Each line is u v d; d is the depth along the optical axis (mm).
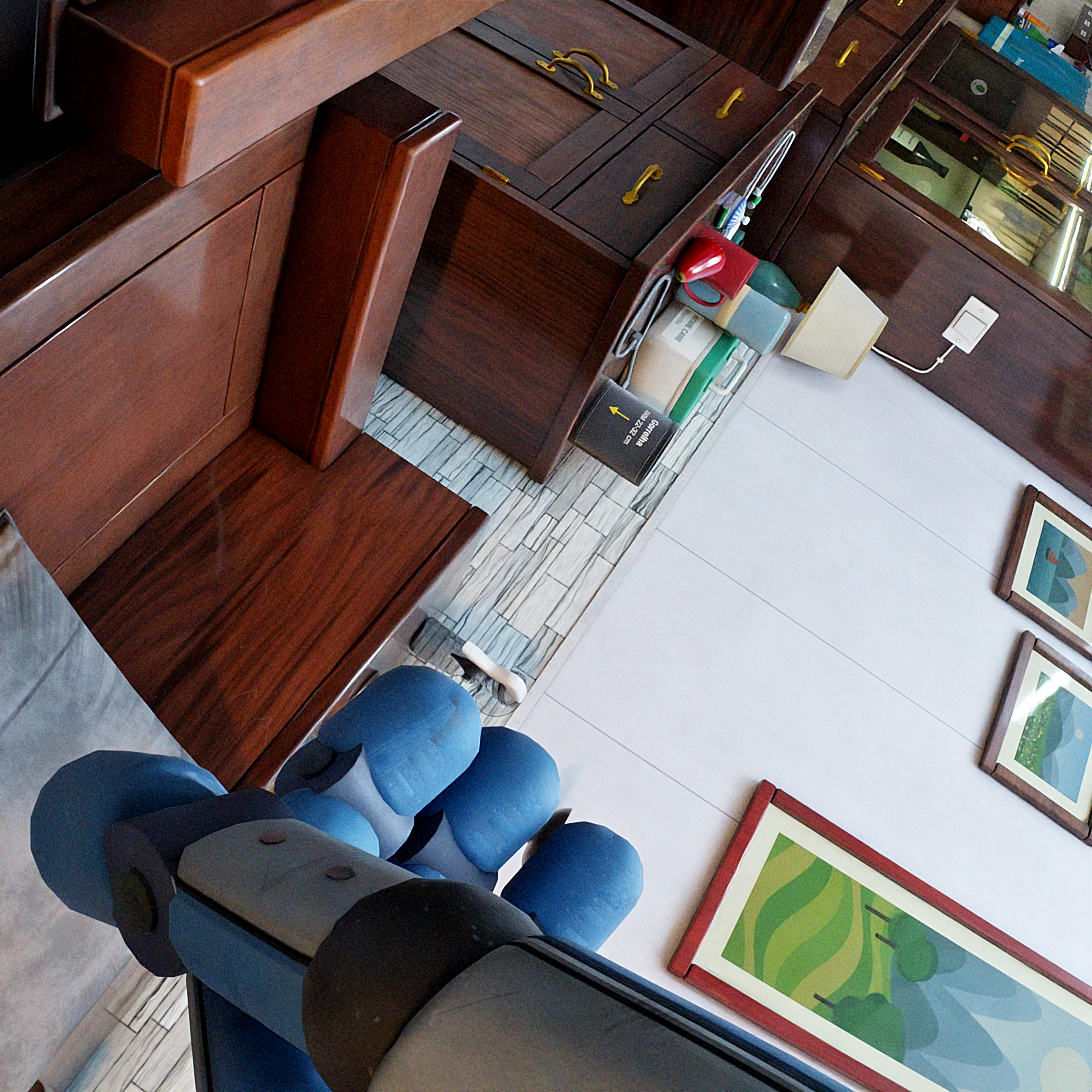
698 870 1658
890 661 2012
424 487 1601
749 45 1159
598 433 1875
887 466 2308
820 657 1964
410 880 82
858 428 2345
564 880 145
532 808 145
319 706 1358
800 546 2097
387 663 1552
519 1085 63
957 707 2004
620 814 1670
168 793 102
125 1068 1239
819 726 1879
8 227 939
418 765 132
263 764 1292
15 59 792
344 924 78
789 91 2120
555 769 149
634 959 1546
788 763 1818
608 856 146
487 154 1680
